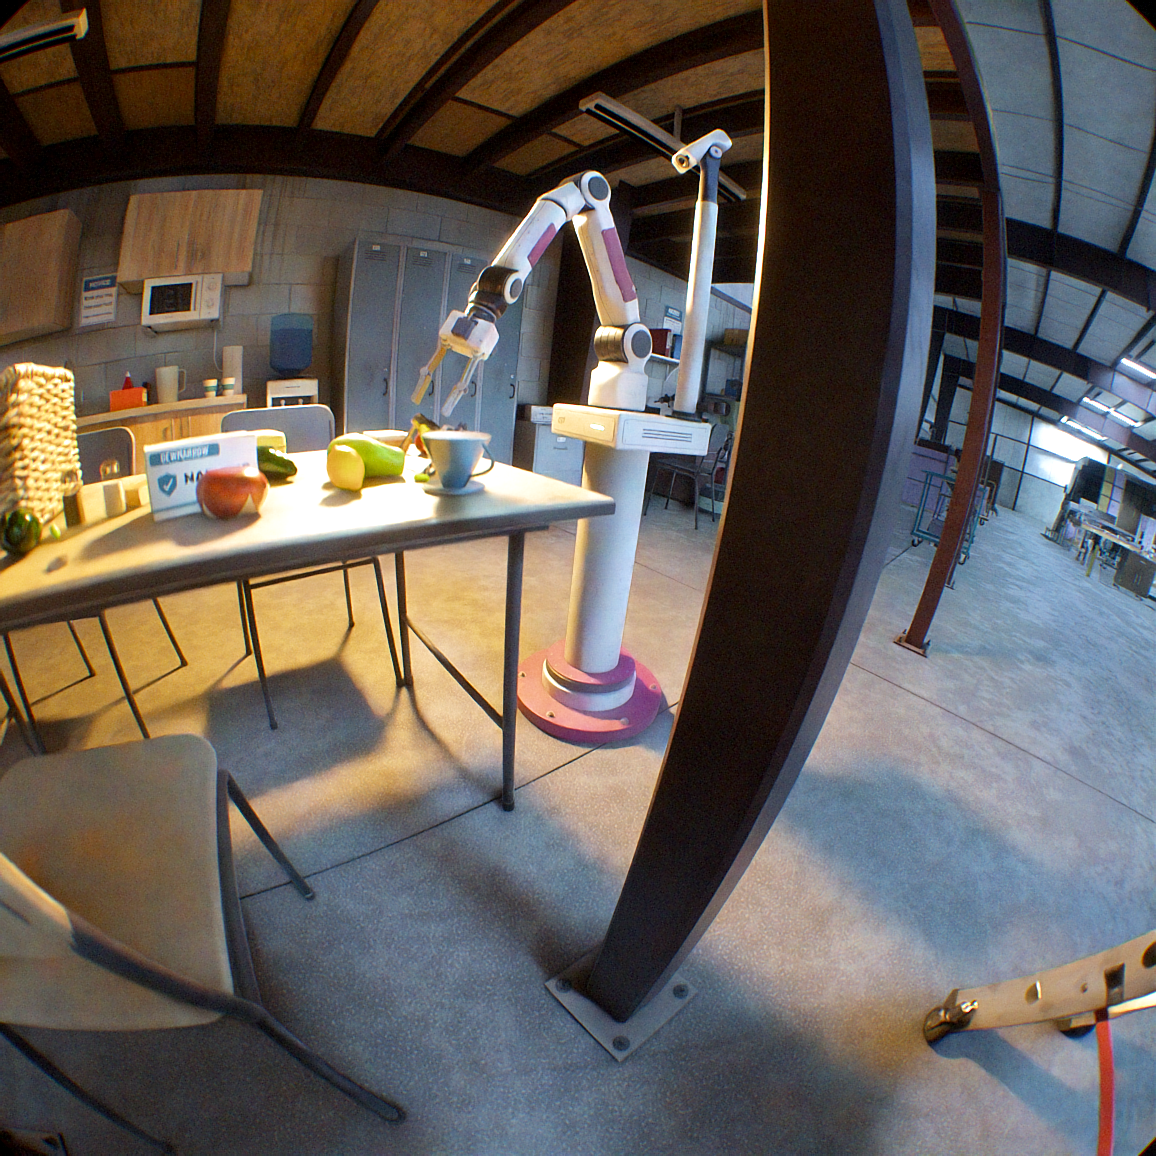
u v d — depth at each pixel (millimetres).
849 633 279
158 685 1134
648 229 3475
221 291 1691
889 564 3423
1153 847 565
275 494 619
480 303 775
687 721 346
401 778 1049
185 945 239
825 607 246
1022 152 2533
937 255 2202
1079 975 212
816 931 714
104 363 1543
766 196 206
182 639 1399
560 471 3384
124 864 276
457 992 584
